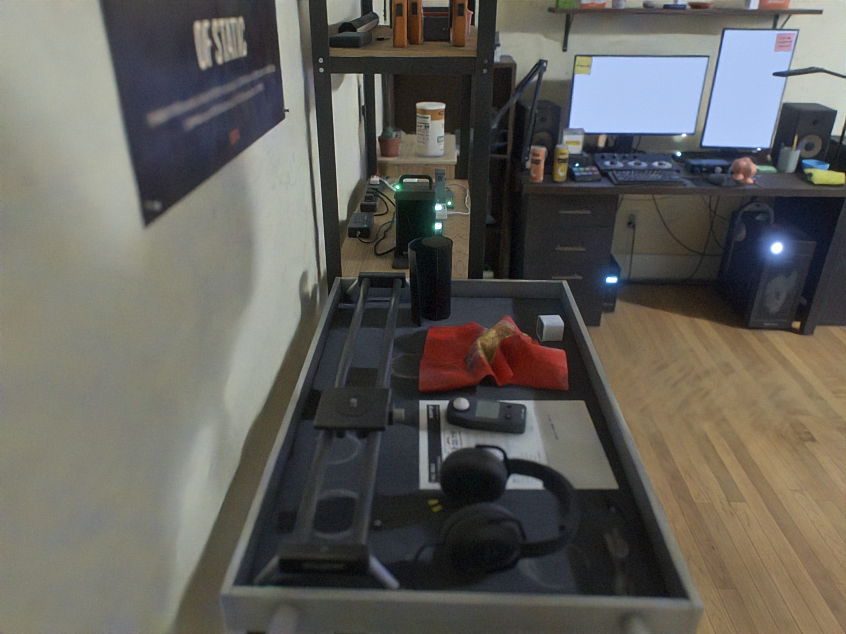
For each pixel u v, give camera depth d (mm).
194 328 738
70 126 484
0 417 411
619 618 698
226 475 861
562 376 1132
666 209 3578
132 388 590
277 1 1085
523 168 2968
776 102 3027
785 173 3003
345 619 713
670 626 701
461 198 2093
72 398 493
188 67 702
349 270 1562
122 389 571
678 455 2342
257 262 991
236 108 869
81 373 505
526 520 853
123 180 566
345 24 1442
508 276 3772
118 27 550
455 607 698
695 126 3112
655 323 3259
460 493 861
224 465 852
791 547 1959
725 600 1789
